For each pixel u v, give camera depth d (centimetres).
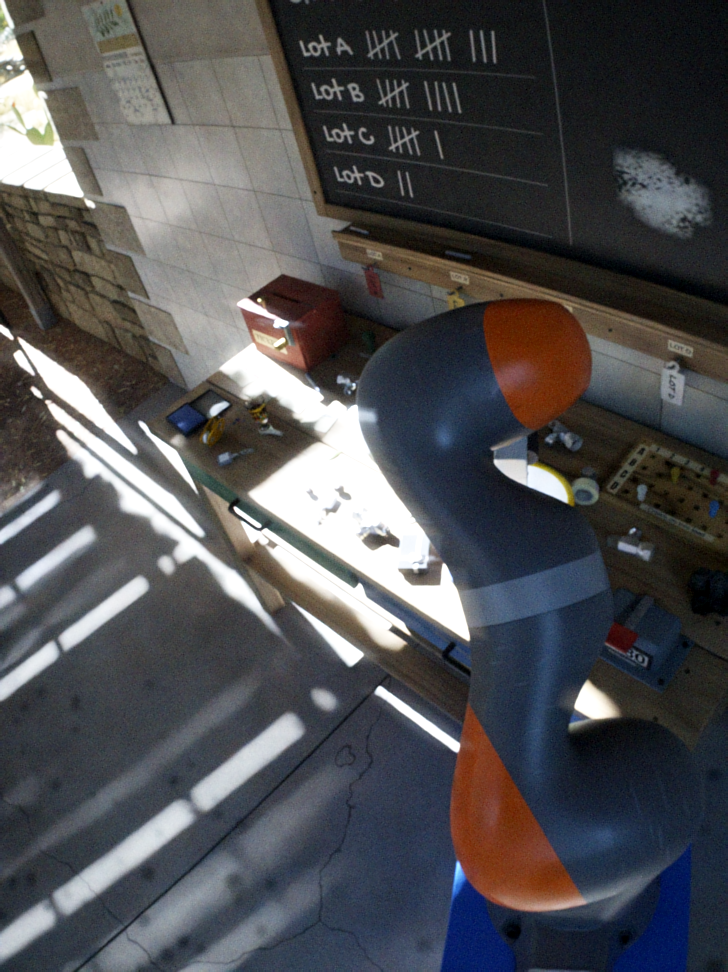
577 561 58.0
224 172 195.5
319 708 211.3
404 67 123.2
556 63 100.9
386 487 148.3
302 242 192.0
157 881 181.4
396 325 186.8
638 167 103.7
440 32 111.8
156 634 244.9
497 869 55.5
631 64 91.8
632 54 90.5
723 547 114.8
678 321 114.5
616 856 52.4
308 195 175.9
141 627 248.6
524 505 59.9
